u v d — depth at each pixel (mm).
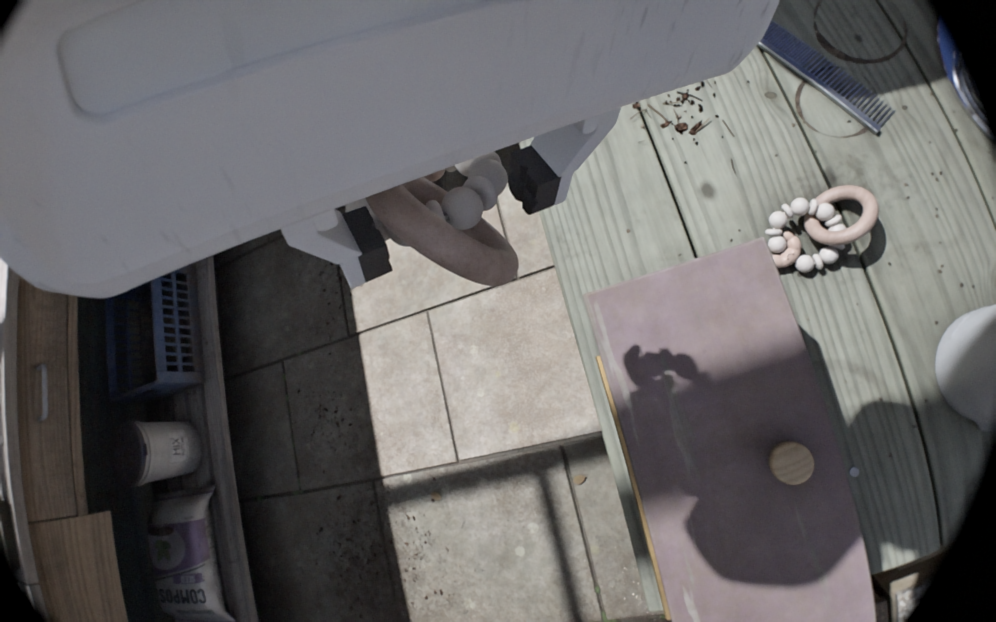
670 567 284
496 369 1292
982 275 322
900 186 360
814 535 253
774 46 419
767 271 287
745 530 270
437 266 1418
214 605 1215
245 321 1725
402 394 1402
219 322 1786
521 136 117
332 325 1550
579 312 462
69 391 945
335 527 1430
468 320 1348
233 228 95
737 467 278
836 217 361
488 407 1285
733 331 291
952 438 317
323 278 1597
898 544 321
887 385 346
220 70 72
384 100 89
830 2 401
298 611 1443
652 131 458
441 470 1313
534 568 1166
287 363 1609
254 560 1549
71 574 812
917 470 325
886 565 322
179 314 1488
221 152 80
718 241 419
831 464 256
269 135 83
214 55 69
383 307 1476
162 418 1494
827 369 367
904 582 379
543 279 1275
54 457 871
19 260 71
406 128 97
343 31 77
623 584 1073
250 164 85
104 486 1409
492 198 166
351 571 1381
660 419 301
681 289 308
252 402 1651
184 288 1521
